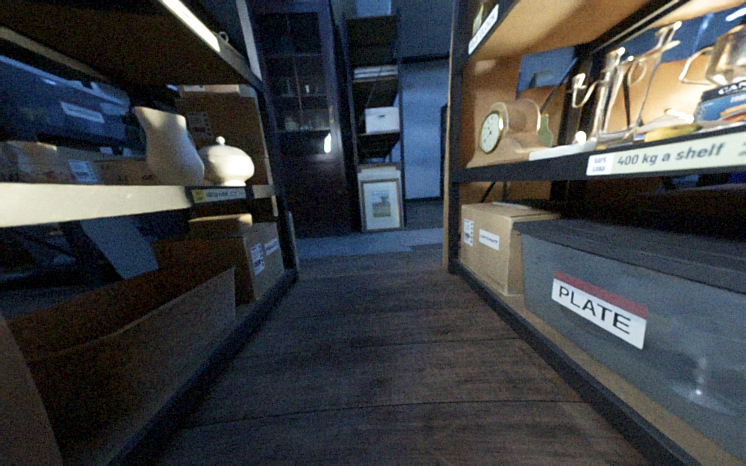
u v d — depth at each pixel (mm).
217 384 761
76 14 810
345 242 2412
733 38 704
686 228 600
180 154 717
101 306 790
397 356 804
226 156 996
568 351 655
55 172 828
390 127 2835
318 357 828
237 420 643
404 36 4440
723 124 546
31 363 498
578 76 1105
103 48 958
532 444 545
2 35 880
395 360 787
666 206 1161
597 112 1024
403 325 969
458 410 615
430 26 4251
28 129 1513
